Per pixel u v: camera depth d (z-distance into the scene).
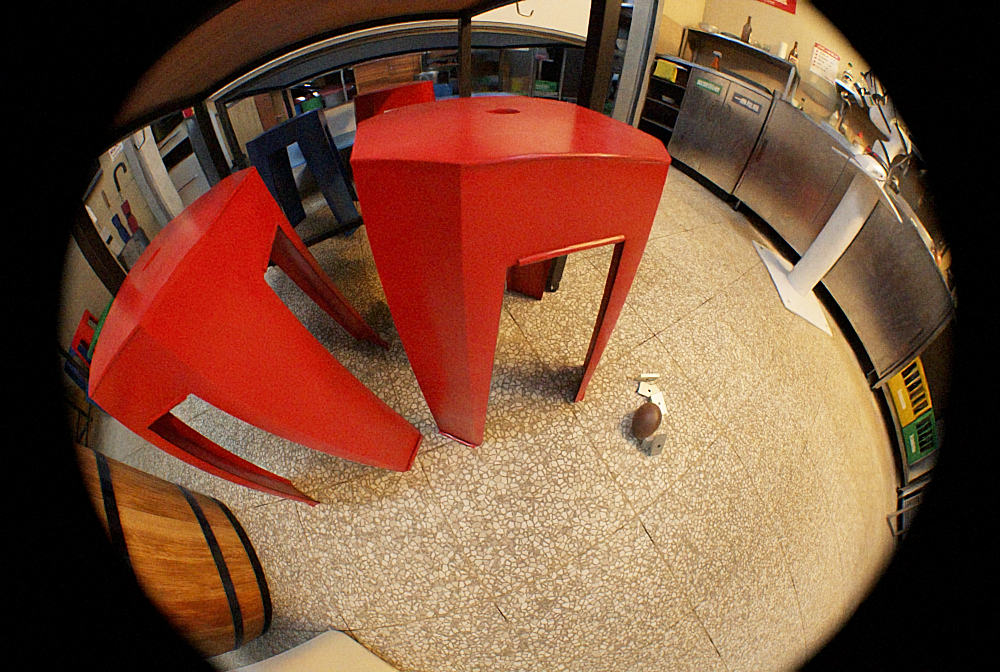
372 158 0.111
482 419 0.354
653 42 0.842
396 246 0.154
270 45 0.172
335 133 0.980
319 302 0.418
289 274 0.334
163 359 0.069
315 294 0.398
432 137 0.129
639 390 0.523
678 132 1.247
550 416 0.497
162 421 0.115
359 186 0.126
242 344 0.132
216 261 0.100
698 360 0.577
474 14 0.345
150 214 0.368
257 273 0.148
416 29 0.522
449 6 0.312
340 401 0.250
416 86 0.544
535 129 0.143
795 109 0.439
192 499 0.188
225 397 0.120
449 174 0.108
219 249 0.101
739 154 0.952
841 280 0.632
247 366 0.138
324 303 0.427
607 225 0.170
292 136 0.453
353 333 0.541
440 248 0.144
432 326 0.206
